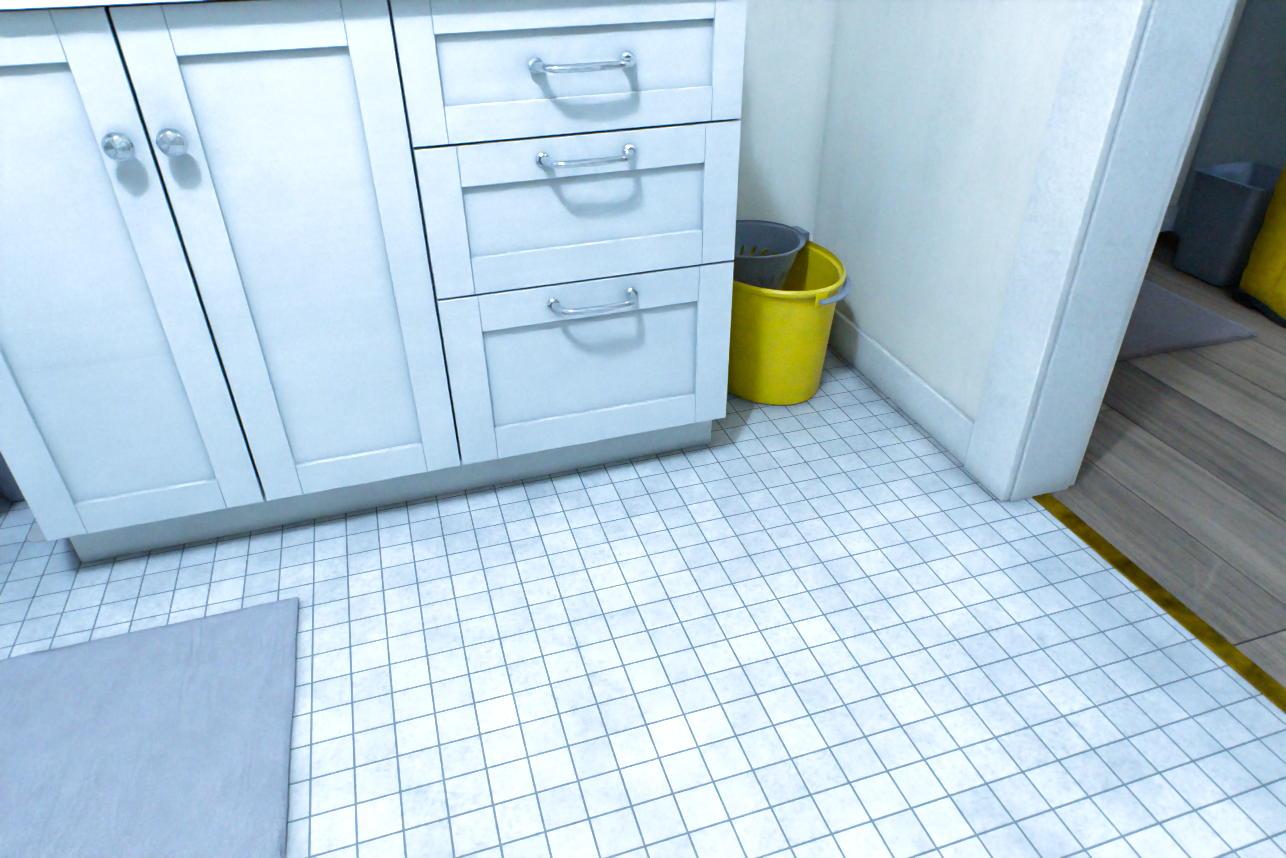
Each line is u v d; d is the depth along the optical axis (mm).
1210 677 1139
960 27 1381
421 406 1324
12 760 1048
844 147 1783
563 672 1161
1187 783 1006
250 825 966
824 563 1341
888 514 1443
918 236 1589
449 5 1047
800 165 1878
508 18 1074
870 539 1388
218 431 1244
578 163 1154
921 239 1582
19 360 1118
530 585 1307
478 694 1131
